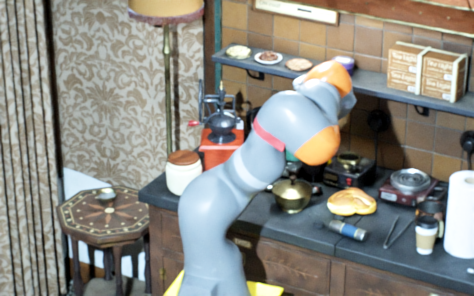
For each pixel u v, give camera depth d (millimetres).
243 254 3852
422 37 3821
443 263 3532
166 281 4078
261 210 3820
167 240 3997
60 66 4658
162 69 4421
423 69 3742
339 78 3433
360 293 3683
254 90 4224
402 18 3274
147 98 4508
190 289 3410
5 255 4483
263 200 3880
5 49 4216
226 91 4288
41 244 4669
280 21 4057
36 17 4366
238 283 3483
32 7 4285
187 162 3853
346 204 3773
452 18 3201
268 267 3825
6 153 4348
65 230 4386
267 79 4178
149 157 4620
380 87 3834
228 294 3465
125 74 4513
